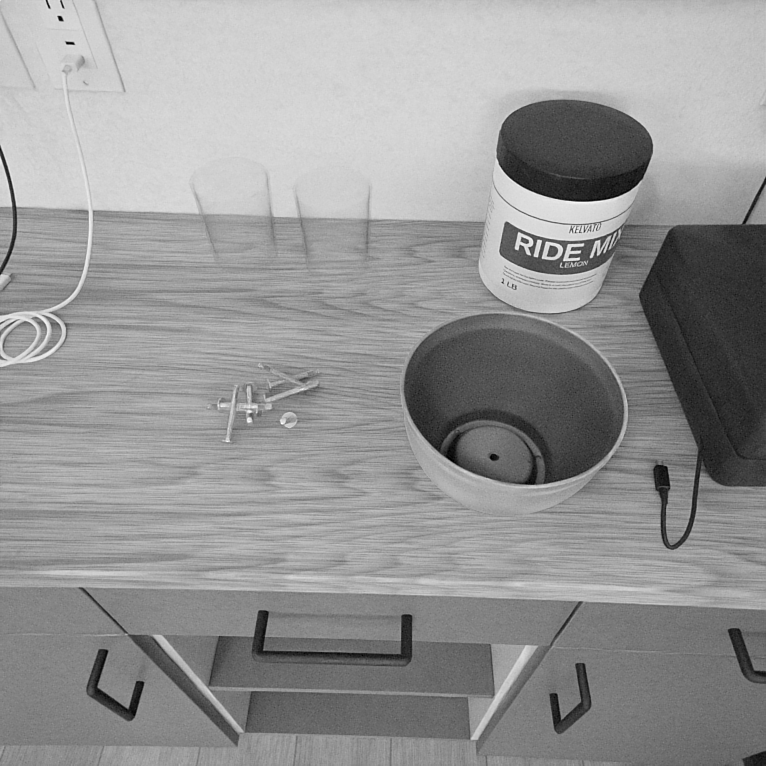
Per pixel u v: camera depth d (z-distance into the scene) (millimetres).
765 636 555
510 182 556
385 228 731
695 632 555
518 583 460
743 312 509
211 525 487
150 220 734
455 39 587
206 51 603
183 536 481
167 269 679
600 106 591
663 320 590
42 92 640
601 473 520
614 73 609
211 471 518
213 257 693
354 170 696
